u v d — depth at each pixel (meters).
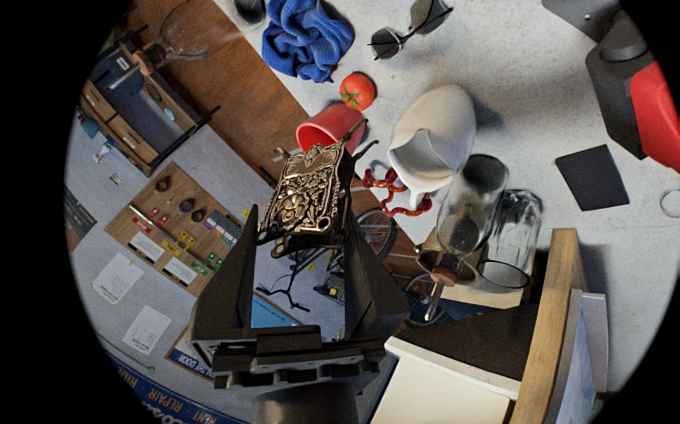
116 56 1.929
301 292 3.473
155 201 2.434
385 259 3.486
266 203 3.241
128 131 1.991
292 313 3.363
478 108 0.379
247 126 2.578
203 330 0.110
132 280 2.247
